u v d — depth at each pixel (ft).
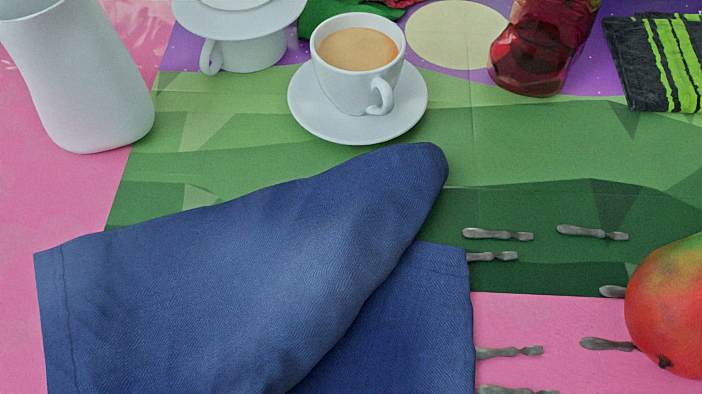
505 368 1.661
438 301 1.756
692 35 2.339
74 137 2.011
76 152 2.063
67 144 2.041
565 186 2.000
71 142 2.030
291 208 1.878
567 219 1.928
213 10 2.111
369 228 1.775
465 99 2.222
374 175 1.873
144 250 1.858
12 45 1.717
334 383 1.624
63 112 1.915
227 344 1.647
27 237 1.902
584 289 1.789
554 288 1.792
